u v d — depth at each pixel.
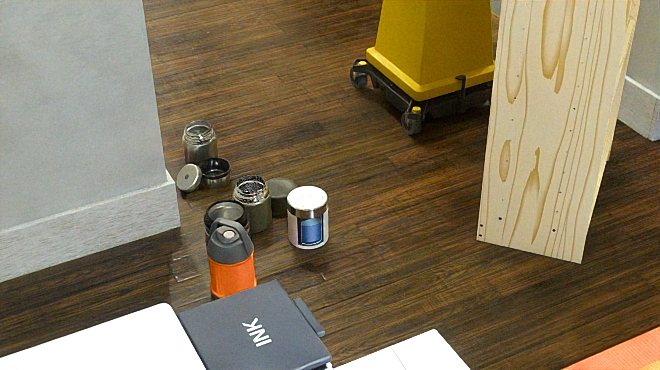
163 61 3.198
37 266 2.324
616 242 2.396
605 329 2.145
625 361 1.094
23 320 2.187
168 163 2.702
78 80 2.128
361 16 3.463
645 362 1.093
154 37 3.343
